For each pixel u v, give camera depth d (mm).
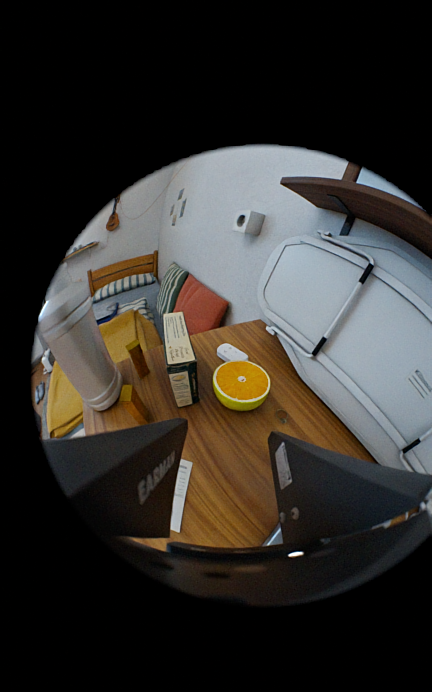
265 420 230
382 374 191
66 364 74
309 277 230
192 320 554
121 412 165
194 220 480
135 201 469
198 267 601
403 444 171
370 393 210
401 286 134
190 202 438
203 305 519
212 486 151
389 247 123
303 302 252
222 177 239
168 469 52
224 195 293
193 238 545
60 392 251
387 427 191
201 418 204
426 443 142
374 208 78
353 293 181
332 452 58
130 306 748
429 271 93
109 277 975
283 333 295
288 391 277
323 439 231
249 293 428
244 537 116
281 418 239
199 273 612
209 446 183
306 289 241
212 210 370
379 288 161
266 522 134
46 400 425
